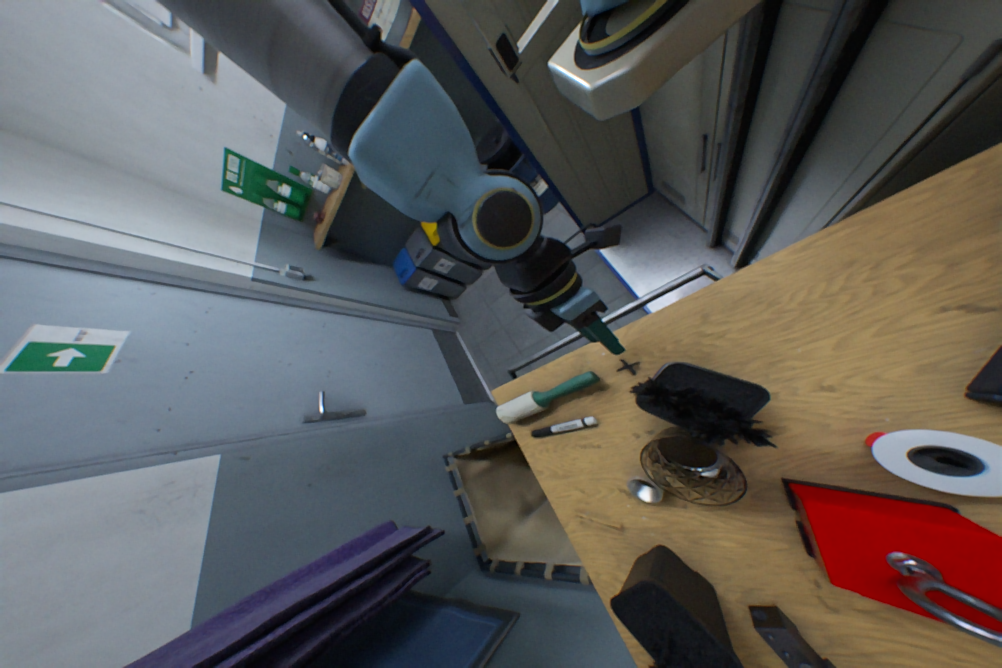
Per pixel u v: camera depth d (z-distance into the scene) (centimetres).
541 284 20.1
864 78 27.4
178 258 90.1
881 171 32.4
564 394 40.6
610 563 35.5
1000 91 23.0
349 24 10.5
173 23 80.0
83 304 72.4
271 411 83.0
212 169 109.4
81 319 69.9
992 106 24.6
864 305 23.9
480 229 14.7
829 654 22.7
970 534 16.7
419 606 44.0
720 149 53.4
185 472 55.7
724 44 37.8
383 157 11.8
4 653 34.3
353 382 110.5
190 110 92.3
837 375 24.5
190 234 100.4
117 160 98.3
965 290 20.7
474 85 56.4
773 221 54.6
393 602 37.1
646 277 98.7
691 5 20.4
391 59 11.5
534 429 46.9
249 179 115.8
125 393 65.2
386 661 33.7
